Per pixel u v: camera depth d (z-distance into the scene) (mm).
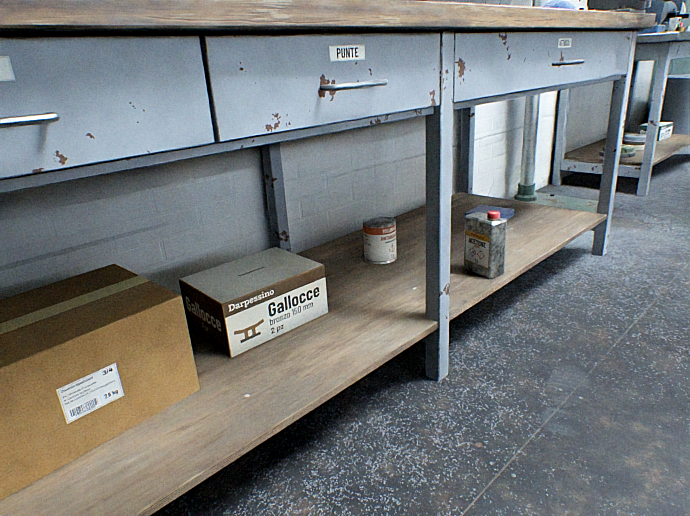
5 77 529
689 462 1024
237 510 978
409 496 986
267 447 1136
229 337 1143
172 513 981
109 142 617
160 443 907
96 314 918
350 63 864
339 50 840
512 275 1508
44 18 507
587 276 1884
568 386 1278
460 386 1304
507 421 1170
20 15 493
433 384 1318
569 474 1013
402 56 952
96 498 797
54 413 838
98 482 828
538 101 2547
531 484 996
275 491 1017
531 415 1184
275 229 1664
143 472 843
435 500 973
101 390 890
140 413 959
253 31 739
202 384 1071
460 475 1027
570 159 3104
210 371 1115
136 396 945
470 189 2434
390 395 1286
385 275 1555
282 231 1666
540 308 1672
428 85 1026
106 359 886
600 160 2981
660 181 3113
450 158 1135
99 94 597
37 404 815
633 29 1748
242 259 1363
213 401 1013
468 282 1472
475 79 1140
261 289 1175
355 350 1161
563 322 1578
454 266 1590
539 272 1944
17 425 799
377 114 939
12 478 810
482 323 1602
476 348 1467
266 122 770
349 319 1303
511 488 989
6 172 548
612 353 1403
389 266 1621
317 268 1279
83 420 878
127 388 928
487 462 1056
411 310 1329
